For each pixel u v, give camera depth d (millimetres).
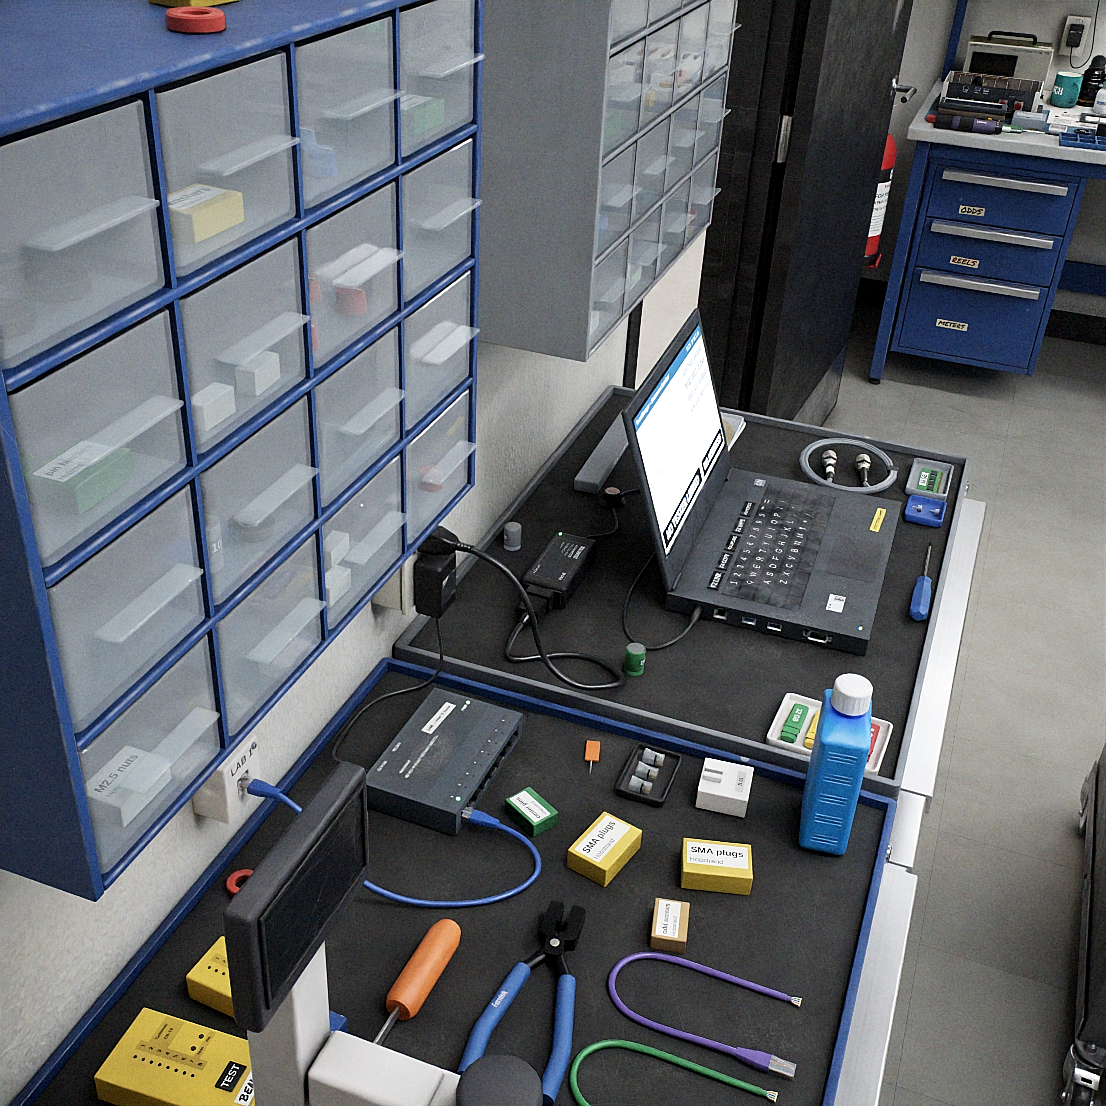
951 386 4315
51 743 627
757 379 3142
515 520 1676
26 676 608
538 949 1086
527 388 1653
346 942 1082
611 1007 1040
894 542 1677
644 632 1479
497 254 1281
